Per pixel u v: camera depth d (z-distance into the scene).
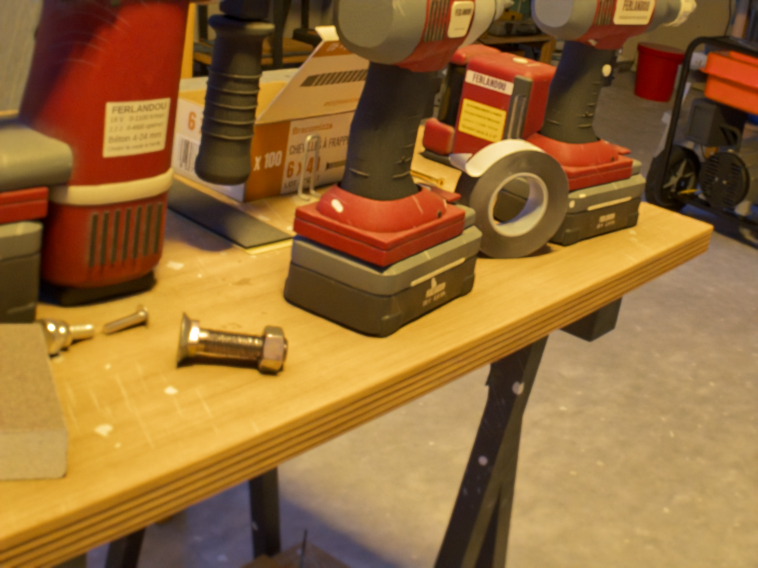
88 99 0.556
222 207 0.784
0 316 0.533
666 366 2.493
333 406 0.546
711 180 3.550
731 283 3.145
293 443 0.525
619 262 0.834
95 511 0.420
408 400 0.607
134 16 0.561
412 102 0.629
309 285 0.639
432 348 0.627
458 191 0.780
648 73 5.805
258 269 0.695
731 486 1.984
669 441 2.130
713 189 3.494
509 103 0.968
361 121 0.625
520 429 0.962
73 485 0.425
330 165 0.894
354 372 0.579
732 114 3.573
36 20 1.655
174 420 0.494
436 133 1.015
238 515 1.636
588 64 0.846
